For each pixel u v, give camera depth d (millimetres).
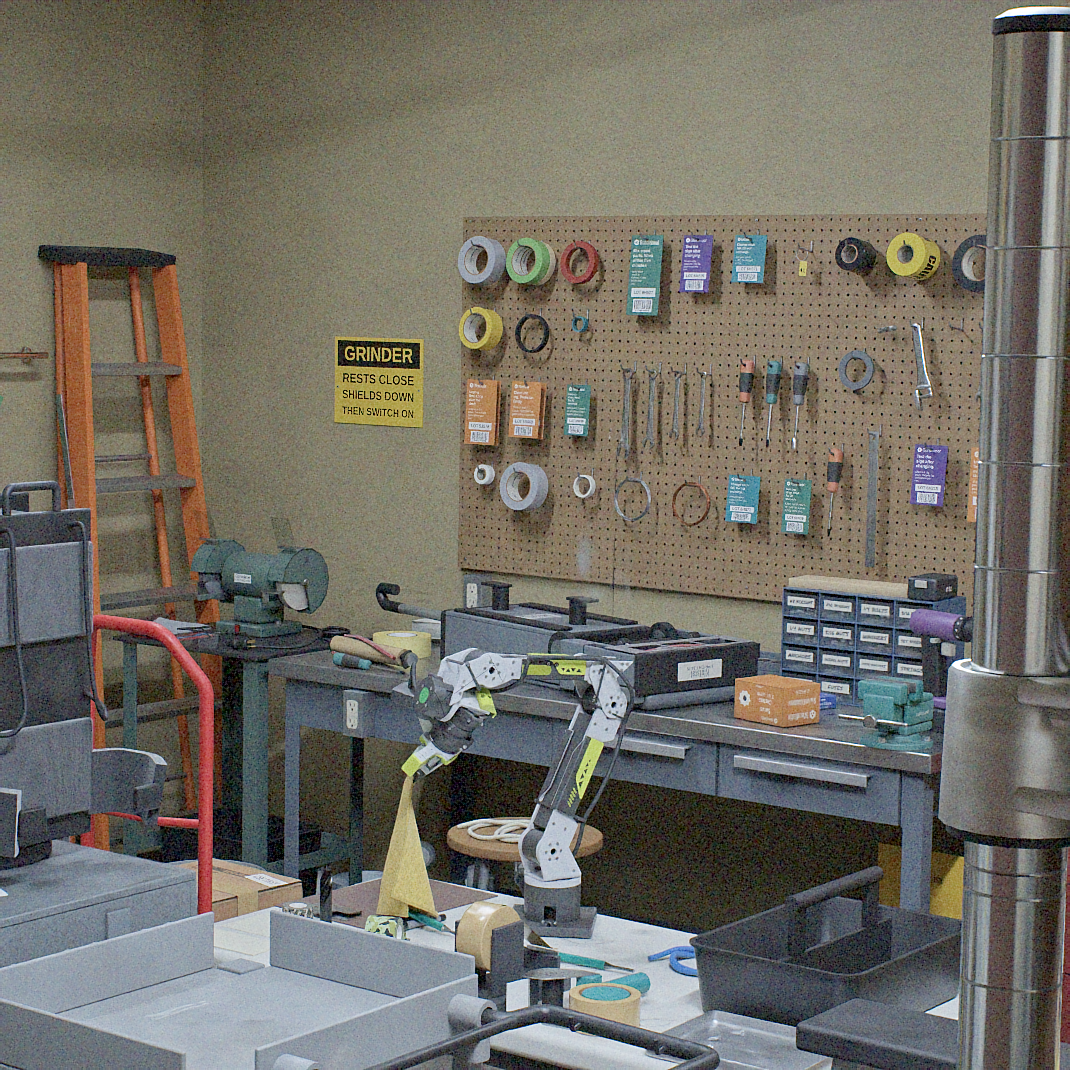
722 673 5407
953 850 5690
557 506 6300
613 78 6131
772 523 5904
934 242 5561
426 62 6498
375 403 6683
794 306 5824
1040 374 567
